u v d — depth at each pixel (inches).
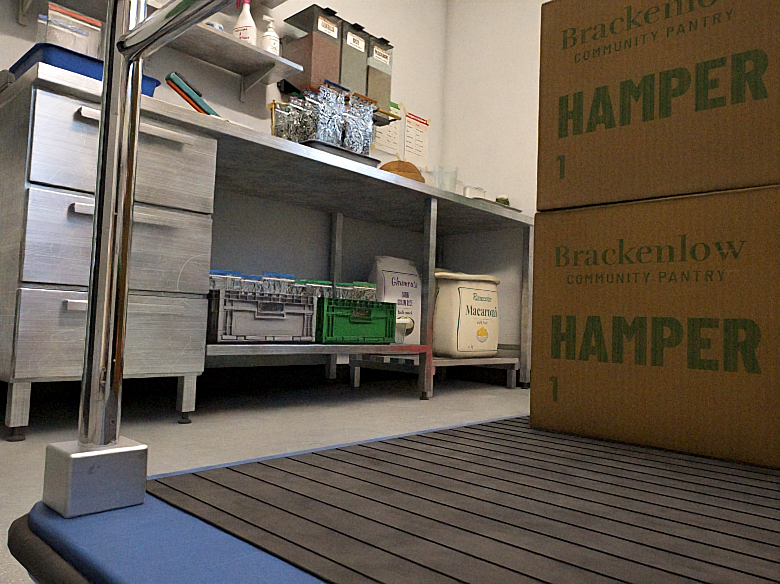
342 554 12.10
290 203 108.69
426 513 14.95
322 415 77.20
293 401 89.49
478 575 11.33
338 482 17.53
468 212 110.72
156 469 46.97
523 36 130.75
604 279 26.60
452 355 111.05
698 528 14.75
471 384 126.88
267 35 97.93
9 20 77.07
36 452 51.07
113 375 15.12
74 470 14.04
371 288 93.71
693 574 11.77
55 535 13.10
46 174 56.09
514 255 128.37
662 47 25.54
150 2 79.99
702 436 23.38
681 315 24.24
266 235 106.19
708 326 23.51
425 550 12.61
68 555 12.44
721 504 16.77
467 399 100.27
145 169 63.13
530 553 12.67
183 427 65.15
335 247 114.69
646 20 26.09
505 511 15.52
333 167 82.21
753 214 22.69
